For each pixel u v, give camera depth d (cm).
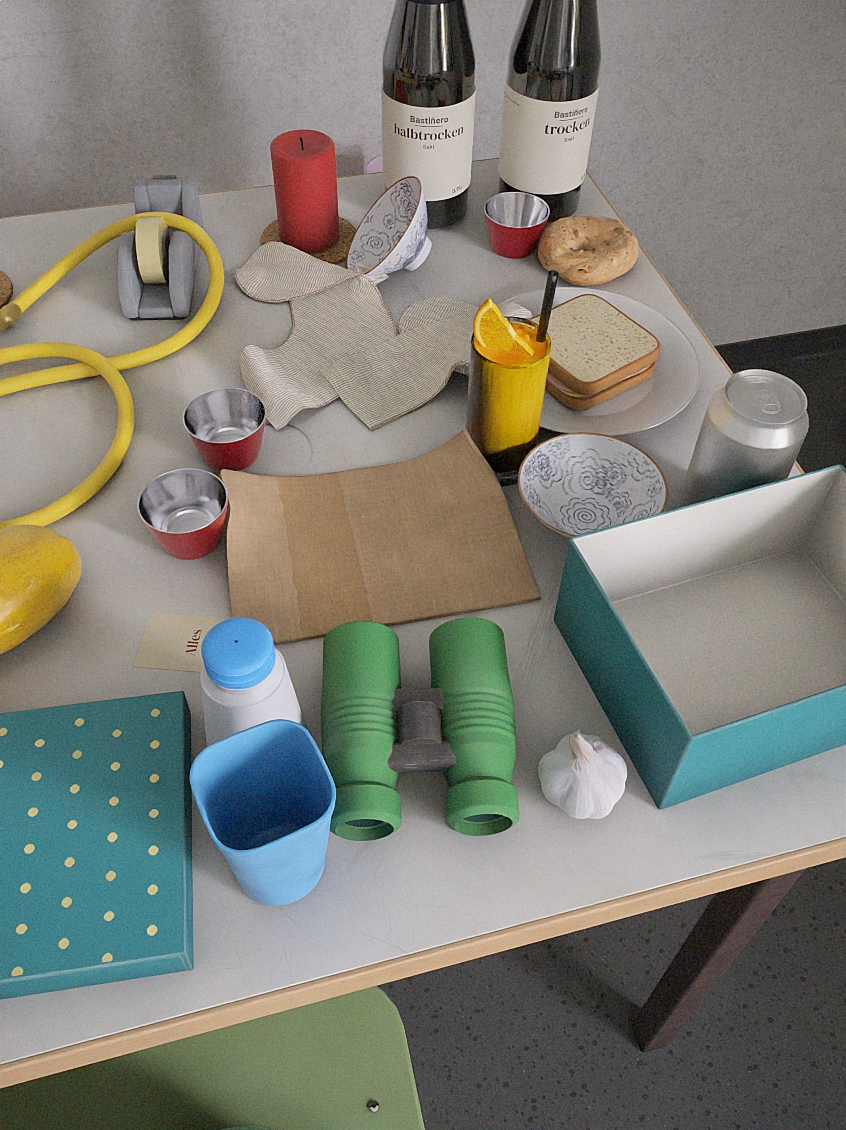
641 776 59.9
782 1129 113.8
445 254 95.4
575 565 61.3
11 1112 73.5
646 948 126.6
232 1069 75.6
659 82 149.8
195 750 60.8
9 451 77.1
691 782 57.1
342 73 136.3
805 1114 114.8
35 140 132.3
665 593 69.0
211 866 56.1
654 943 127.0
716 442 65.3
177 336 84.5
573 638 64.8
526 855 56.9
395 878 55.8
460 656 59.6
